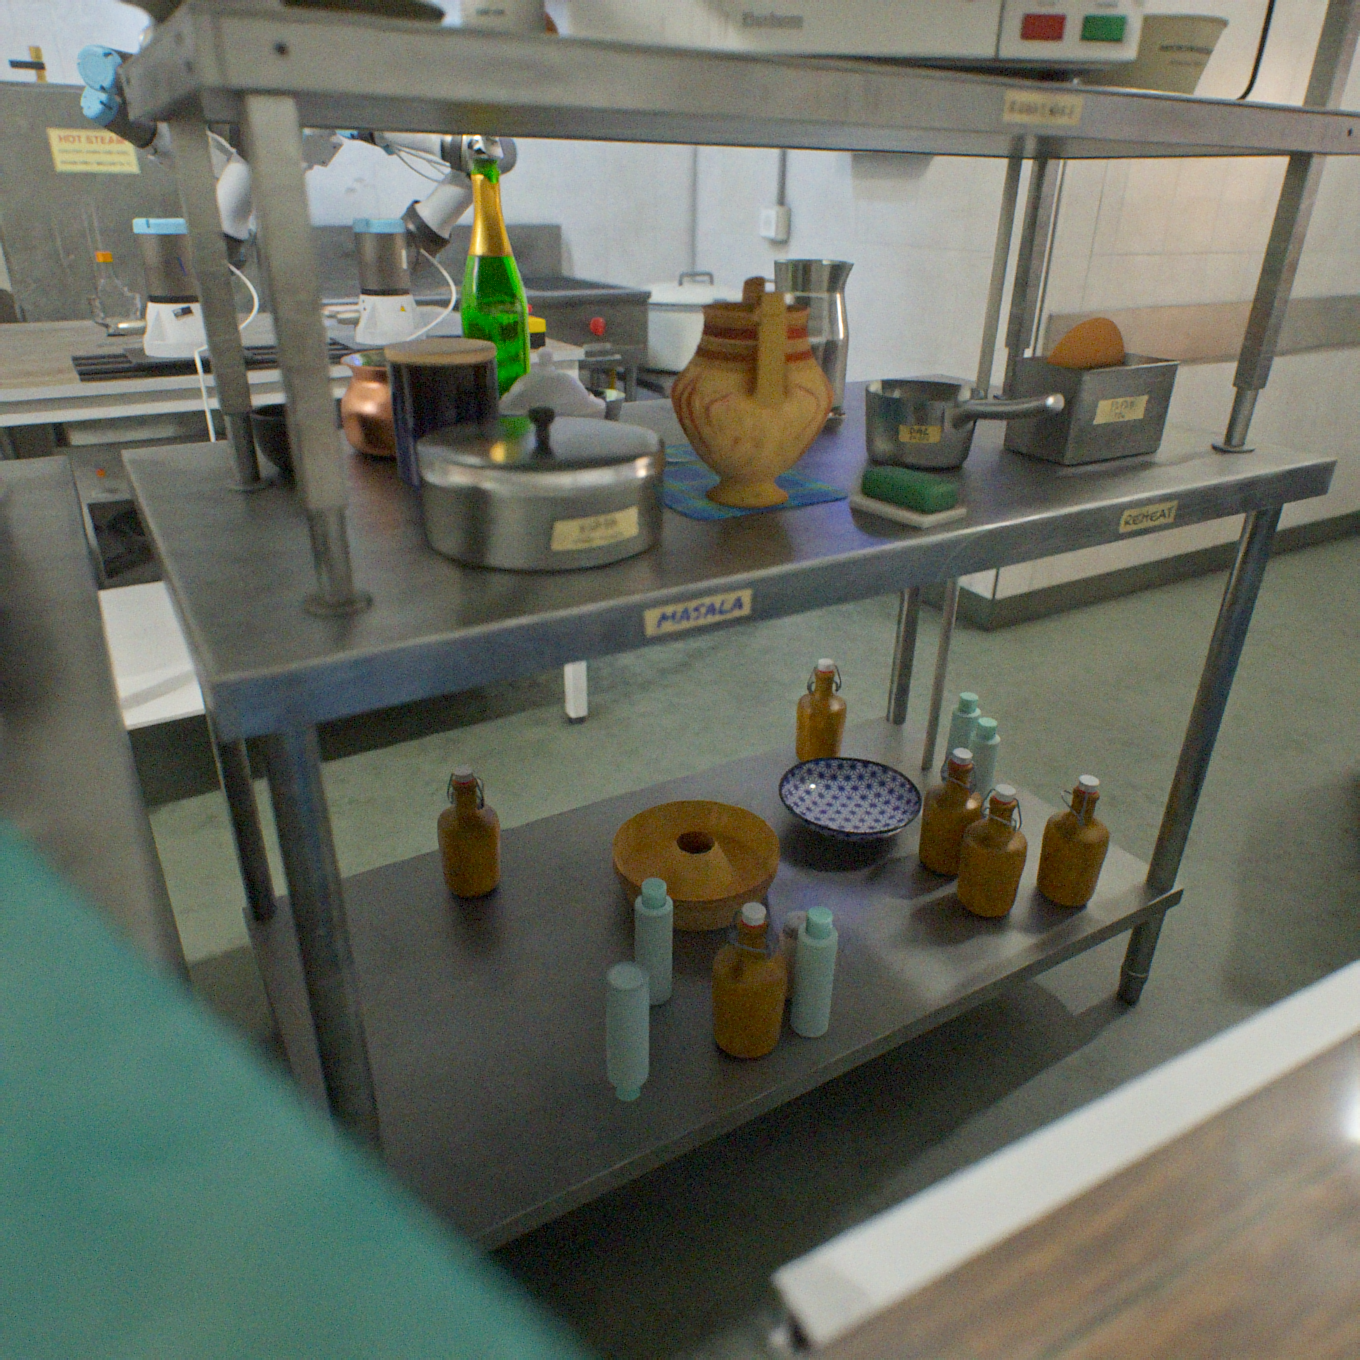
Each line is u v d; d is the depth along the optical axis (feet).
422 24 1.902
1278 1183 1.442
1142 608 10.092
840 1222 4.021
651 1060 3.831
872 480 3.122
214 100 2.199
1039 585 9.605
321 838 2.380
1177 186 8.475
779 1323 3.658
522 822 6.512
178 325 5.365
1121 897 4.771
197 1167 0.572
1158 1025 5.008
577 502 2.533
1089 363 3.879
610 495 2.571
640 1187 4.147
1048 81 2.709
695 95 2.224
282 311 2.046
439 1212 3.249
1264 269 3.744
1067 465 3.727
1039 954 4.403
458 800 4.516
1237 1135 1.514
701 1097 3.679
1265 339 3.797
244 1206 0.551
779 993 3.714
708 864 4.625
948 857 4.823
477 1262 3.846
